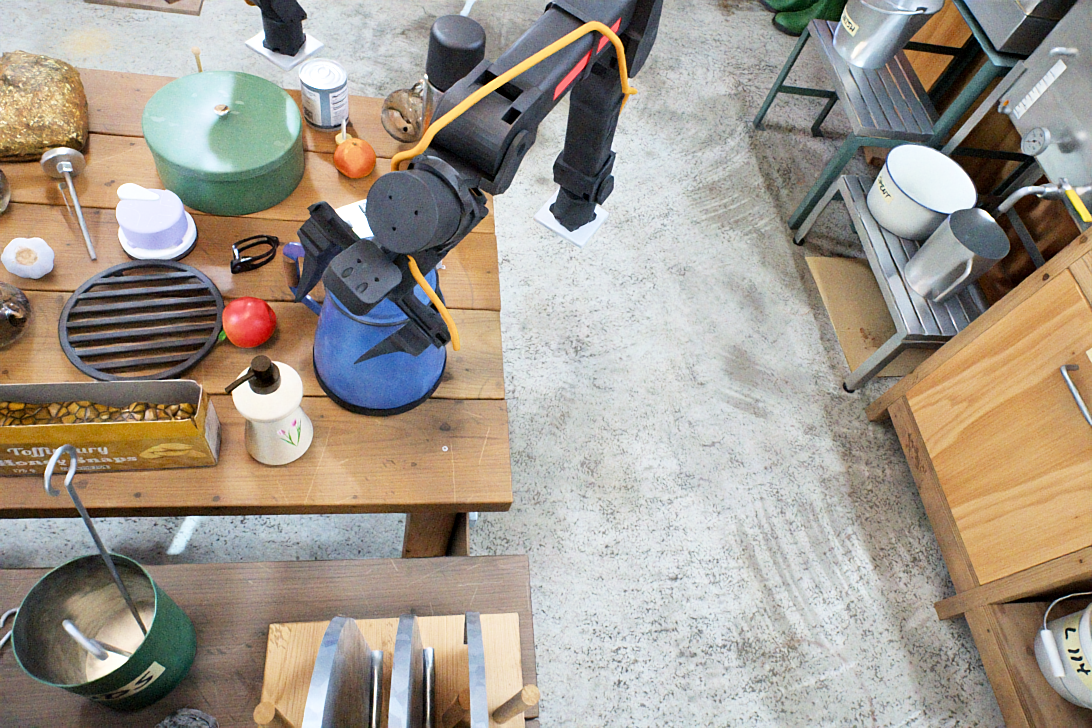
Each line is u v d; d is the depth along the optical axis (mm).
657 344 1953
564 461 1713
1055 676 1422
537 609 1517
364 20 2459
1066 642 1430
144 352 861
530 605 817
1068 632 1435
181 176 935
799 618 1615
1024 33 1785
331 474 824
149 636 588
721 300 2083
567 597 1542
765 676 1532
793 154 2515
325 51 2336
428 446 865
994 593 1528
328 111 1081
